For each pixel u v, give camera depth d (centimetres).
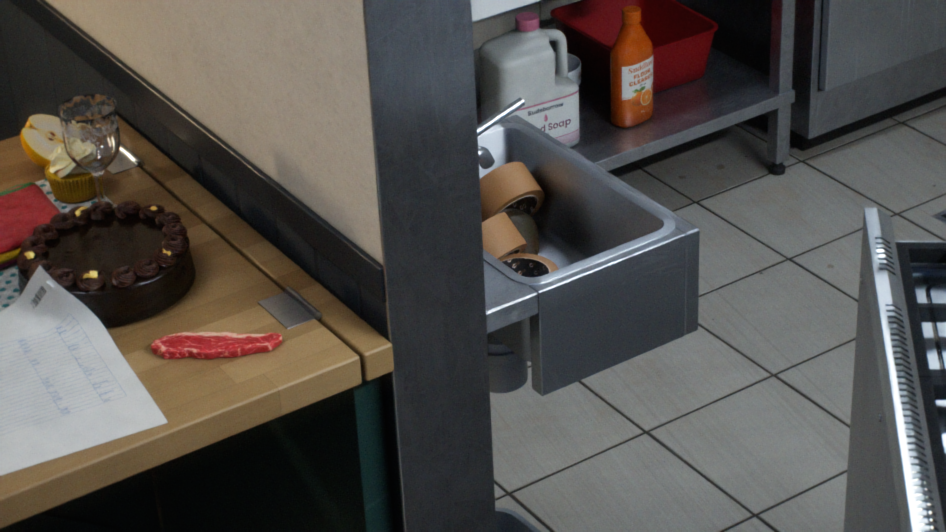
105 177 260.3
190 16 244.5
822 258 413.4
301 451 247.8
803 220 426.9
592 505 347.1
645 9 456.4
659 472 354.2
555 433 365.4
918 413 205.5
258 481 264.3
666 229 250.6
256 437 259.6
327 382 221.1
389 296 222.1
